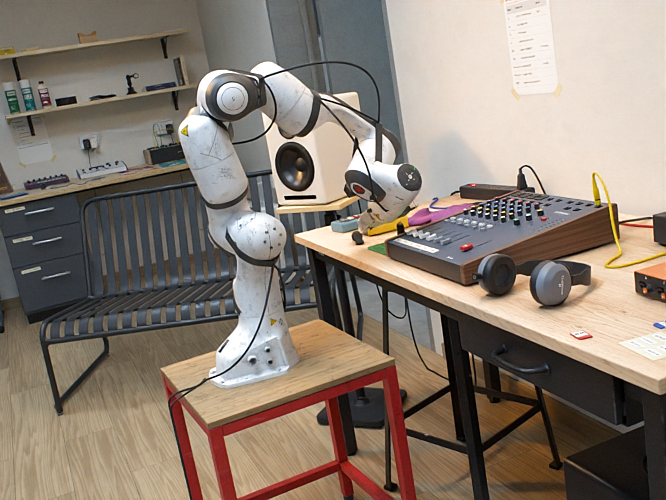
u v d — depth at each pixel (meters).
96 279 3.813
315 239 2.342
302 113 1.780
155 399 3.351
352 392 3.013
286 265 3.711
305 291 3.188
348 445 2.588
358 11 4.326
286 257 3.725
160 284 3.764
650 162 1.965
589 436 2.462
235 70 1.752
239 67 4.930
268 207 3.757
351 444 2.592
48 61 5.185
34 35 5.128
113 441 3.011
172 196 5.645
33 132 5.212
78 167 5.364
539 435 2.531
